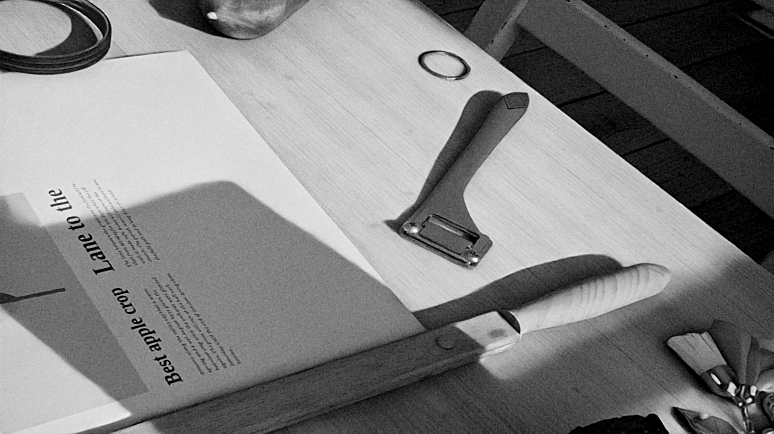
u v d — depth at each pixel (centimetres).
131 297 42.0
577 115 185.1
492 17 80.6
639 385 46.0
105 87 50.9
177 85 52.3
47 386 38.1
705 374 46.2
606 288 46.8
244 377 40.4
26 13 54.7
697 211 173.4
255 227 46.4
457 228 50.1
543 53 197.2
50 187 45.4
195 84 52.7
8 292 40.8
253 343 41.7
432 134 55.3
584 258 51.1
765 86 207.3
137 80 51.9
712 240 54.4
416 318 45.8
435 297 47.0
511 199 53.0
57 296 41.2
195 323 41.7
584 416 44.0
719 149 71.2
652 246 53.0
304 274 45.0
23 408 37.2
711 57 211.0
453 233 49.3
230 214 46.7
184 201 46.6
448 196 51.4
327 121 54.1
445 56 60.9
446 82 59.0
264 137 52.0
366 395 41.5
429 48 61.1
